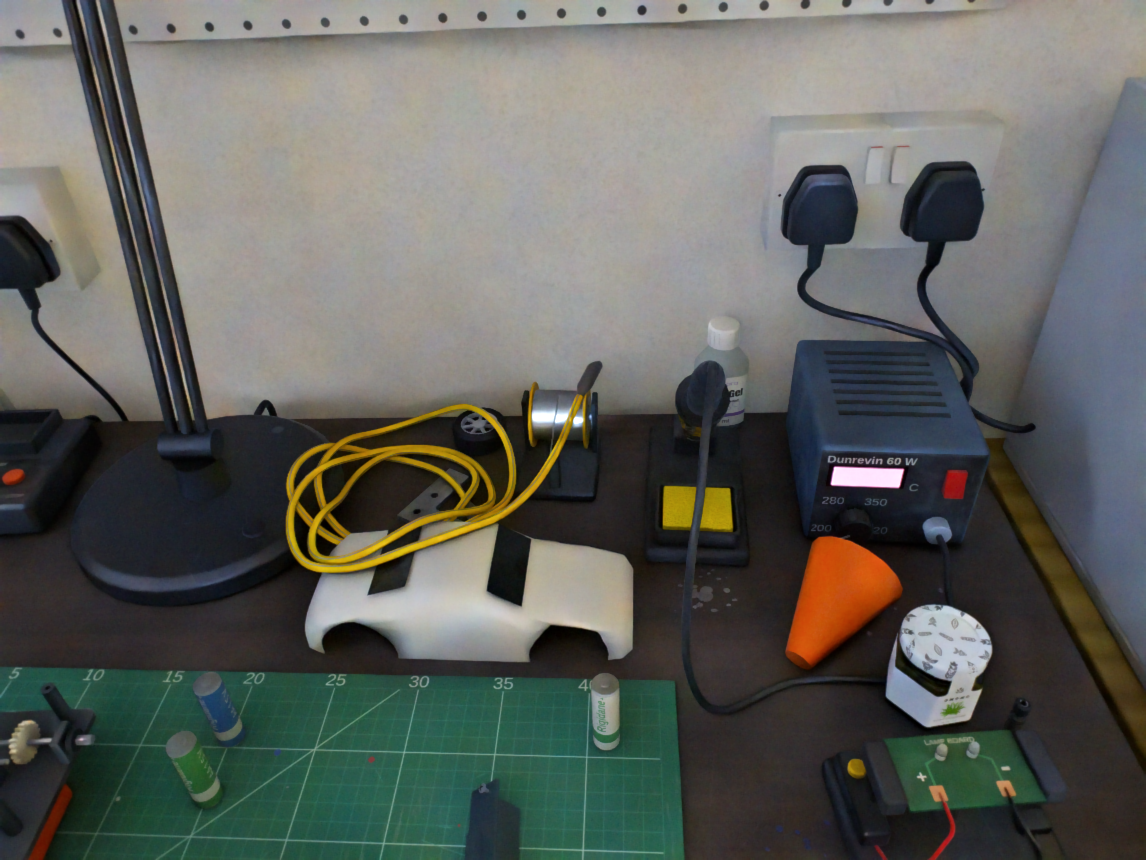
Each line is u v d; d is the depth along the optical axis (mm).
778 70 572
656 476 630
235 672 517
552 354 714
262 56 578
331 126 605
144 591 556
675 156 610
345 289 683
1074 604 585
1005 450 710
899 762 401
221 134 611
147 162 524
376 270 672
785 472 645
